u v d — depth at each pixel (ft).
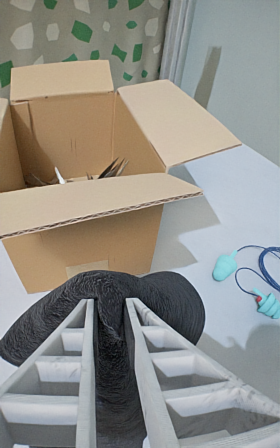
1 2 1.056
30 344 0.332
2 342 0.361
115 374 0.277
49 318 0.303
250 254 1.276
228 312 1.058
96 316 0.243
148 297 0.354
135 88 1.117
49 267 0.918
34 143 1.243
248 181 1.686
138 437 0.447
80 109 1.182
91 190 0.620
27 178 1.344
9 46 1.283
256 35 2.136
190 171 1.675
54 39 1.450
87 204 0.546
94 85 1.135
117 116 1.206
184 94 1.022
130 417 0.350
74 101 1.141
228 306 1.077
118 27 1.649
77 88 1.112
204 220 1.398
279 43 2.010
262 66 2.286
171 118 0.902
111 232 0.871
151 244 0.986
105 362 0.272
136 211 0.828
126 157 1.159
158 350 0.221
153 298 0.367
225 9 2.200
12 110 1.063
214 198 1.526
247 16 2.079
